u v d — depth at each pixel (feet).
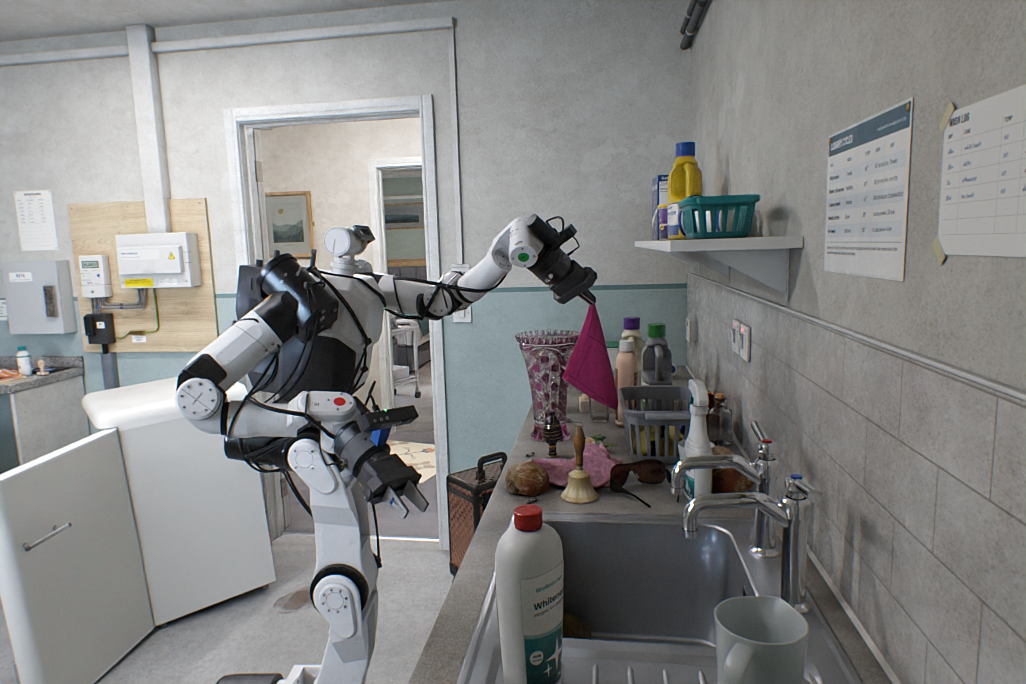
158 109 10.384
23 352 10.578
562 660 2.976
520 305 10.028
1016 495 1.931
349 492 5.280
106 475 7.914
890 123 2.822
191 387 4.069
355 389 5.225
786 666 2.364
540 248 5.096
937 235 2.445
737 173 6.074
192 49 10.203
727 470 4.651
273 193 17.046
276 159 16.983
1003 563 1.997
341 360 4.972
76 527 7.442
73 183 10.905
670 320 9.713
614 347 9.126
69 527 7.349
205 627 8.702
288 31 9.868
